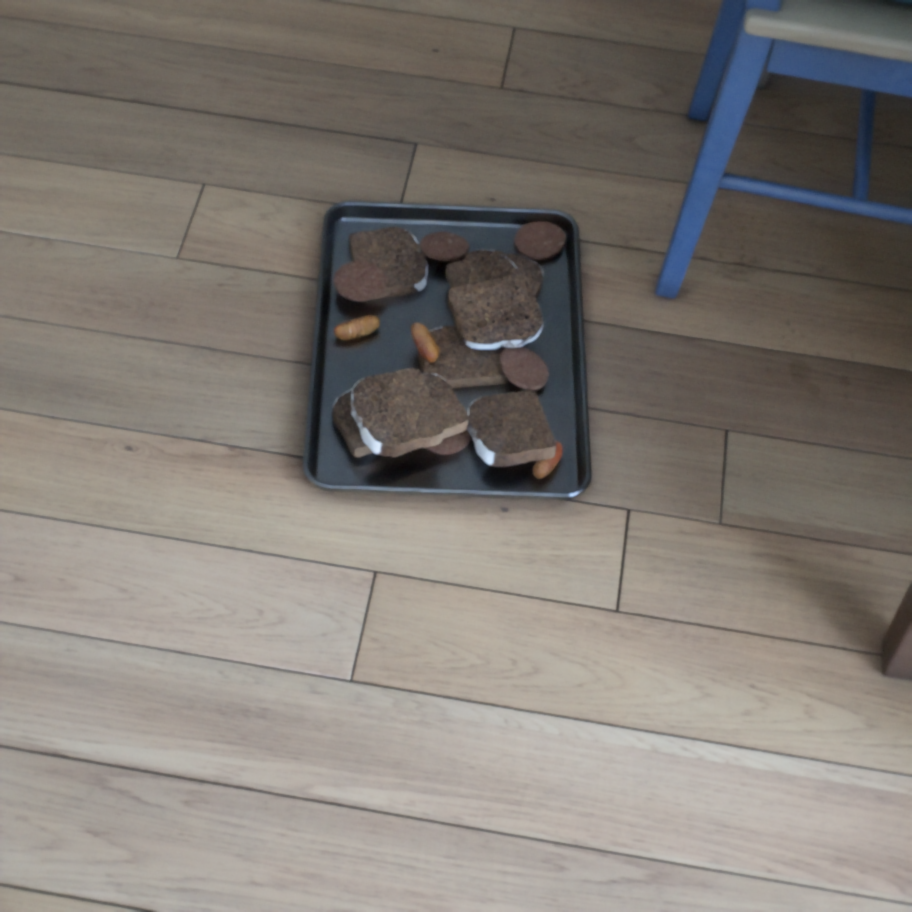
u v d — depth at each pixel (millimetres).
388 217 2006
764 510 1765
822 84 2214
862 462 1812
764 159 2115
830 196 1776
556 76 2198
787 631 1671
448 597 1676
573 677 1625
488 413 1797
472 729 1584
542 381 1847
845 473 1802
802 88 2207
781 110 2177
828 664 1649
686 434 1825
